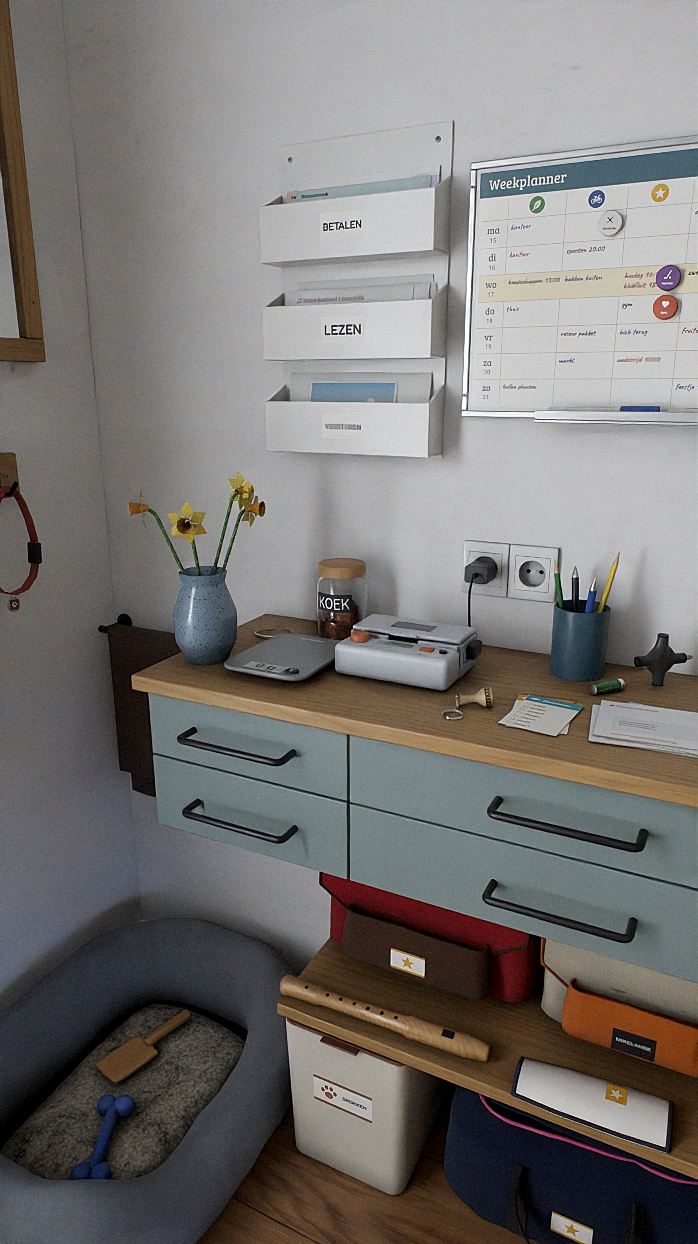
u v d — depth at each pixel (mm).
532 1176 1106
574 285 1041
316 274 1203
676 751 873
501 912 968
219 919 1664
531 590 1175
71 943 1582
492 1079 1085
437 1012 1200
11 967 1450
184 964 1546
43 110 1279
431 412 1128
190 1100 1344
